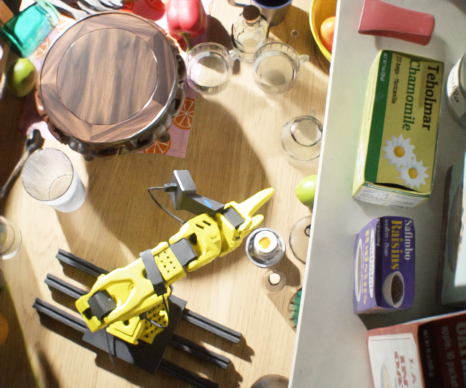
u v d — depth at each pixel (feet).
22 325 4.004
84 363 3.963
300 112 4.280
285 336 4.004
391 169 2.016
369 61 2.326
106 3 4.341
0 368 3.949
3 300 4.033
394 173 2.014
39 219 4.136
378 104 2.057
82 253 4.096
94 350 3.979
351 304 2.160
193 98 4.292
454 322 1.536
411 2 2.374
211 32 4.386
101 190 4.174
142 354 3.893
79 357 3.970
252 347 3.990
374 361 2.041
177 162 4.212
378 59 2.098
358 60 2.326
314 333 2.141
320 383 2.109
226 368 3.902
